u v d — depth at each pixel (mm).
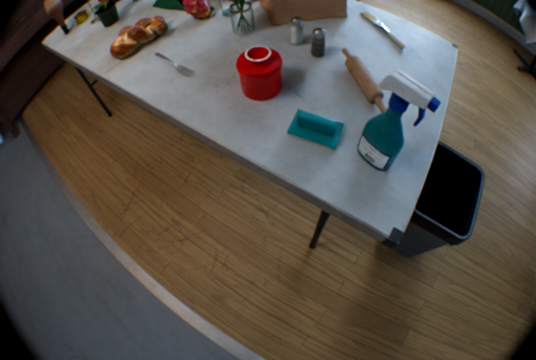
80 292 1107
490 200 1228
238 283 1143
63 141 1575
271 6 722
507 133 1429
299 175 545
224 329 1047
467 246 1130
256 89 599
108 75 736
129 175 1415
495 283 1009
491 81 1666
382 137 464
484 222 1175
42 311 1025
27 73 1652
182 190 1359
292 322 1053
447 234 746
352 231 1224
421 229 848
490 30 2074
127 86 699
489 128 1452
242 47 735
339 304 1076
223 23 804
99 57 795
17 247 1208
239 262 1187
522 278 981
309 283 1129
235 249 1215
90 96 1754
